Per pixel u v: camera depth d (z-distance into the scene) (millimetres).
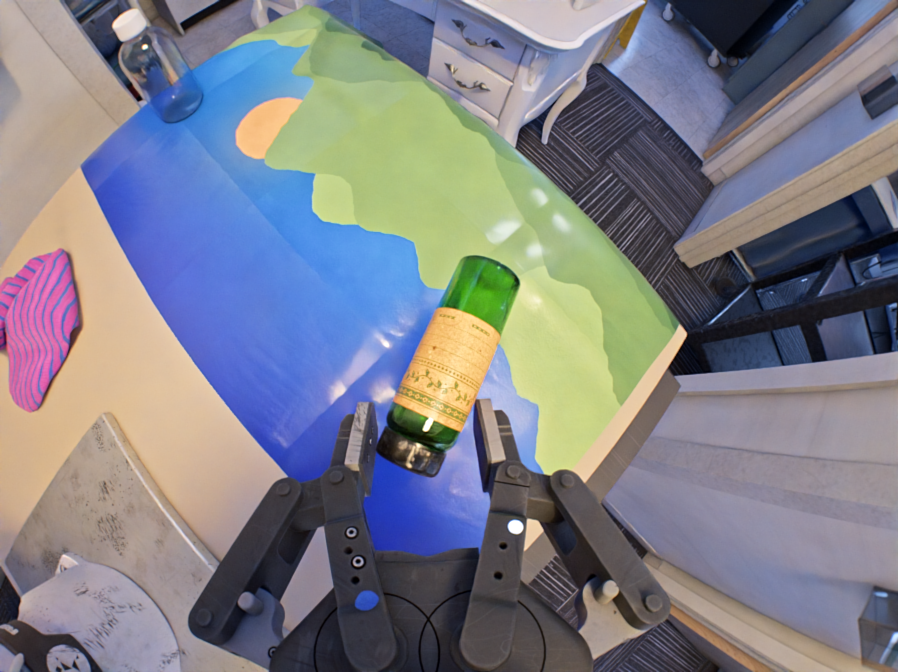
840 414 270
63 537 186
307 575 236
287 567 92
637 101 1562
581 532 89
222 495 237
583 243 307
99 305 241
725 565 592
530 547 267
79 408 223
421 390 134
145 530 207
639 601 68
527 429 279
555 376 289
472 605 66
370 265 282
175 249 260
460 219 297
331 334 269
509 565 77
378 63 313
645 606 66
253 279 267
